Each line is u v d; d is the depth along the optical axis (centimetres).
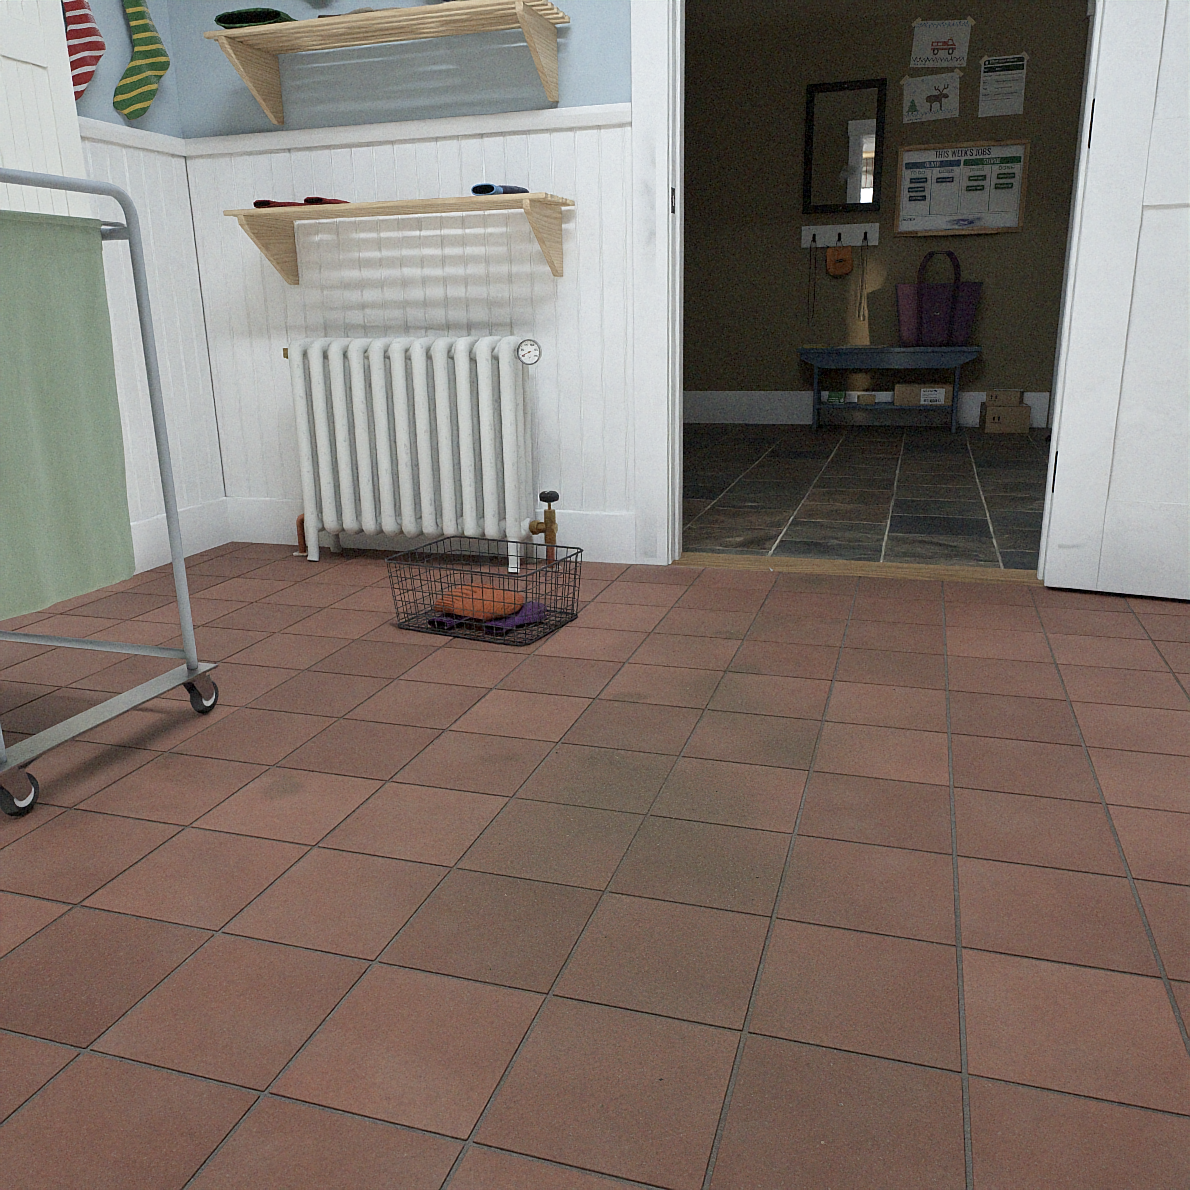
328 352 274.7
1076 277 229.5
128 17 265.2
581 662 205.4
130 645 181.8
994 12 523.2
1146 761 156.5
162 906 123.4
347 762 161.9
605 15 249.4
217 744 169.7
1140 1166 83.6
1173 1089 91.7
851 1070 94.7
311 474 287.7
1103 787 148.5
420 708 183.3
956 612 233.5
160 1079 95.4
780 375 603.5
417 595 256.5
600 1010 103.5
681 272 266.3
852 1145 86.3
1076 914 118.0
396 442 276.5
